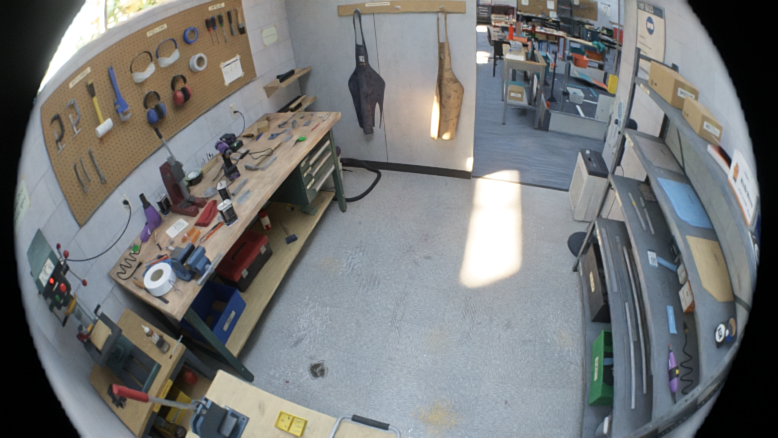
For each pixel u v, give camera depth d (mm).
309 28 2495
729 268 647
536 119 3761
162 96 1480
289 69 2720
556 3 7591
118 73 1110
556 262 2278
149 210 1462
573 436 1320
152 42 1263
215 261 1238
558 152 3419
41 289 540
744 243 375
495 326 1959
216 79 1881
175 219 1571
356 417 831
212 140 2021
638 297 1372
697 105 729
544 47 7836
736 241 608
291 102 2792
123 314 1372
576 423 1377
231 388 931
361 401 1674
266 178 1762
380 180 3214
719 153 600
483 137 3729
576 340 1783
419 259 2436
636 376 1058
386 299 2197
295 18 2448
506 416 1511
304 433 823
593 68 5392
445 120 2632
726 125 636
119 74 1120
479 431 1471
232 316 1811
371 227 2732
